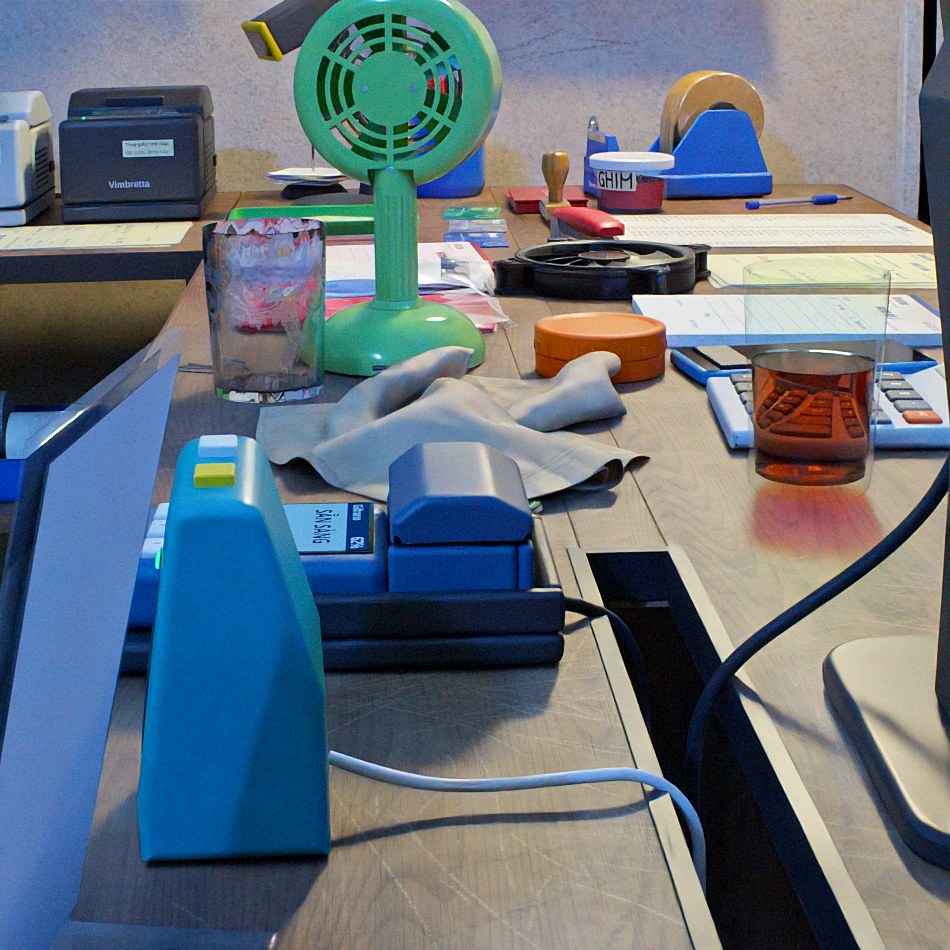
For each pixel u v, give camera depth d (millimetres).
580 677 661
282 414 1035
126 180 1821
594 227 1516
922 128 666
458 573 666
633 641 729
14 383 2173
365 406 981
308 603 551
